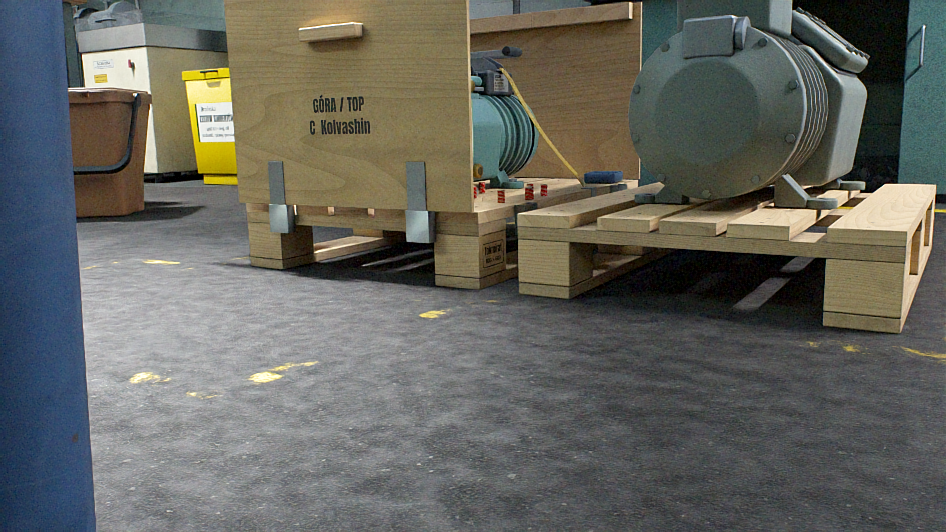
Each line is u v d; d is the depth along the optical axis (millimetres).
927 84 2587
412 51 1428
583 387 912
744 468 692
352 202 1559
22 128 98
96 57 4756
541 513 622
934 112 2589
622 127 2107
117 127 2810
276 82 1616
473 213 1437
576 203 1536
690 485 663
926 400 843
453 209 1435
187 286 1562
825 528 588
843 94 1412
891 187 1697
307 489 673
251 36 1633
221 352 1094
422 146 1449
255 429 811
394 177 1495
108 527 617
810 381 913
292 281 1585
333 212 1638
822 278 1483
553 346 1081
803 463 699
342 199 1572
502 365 1003
